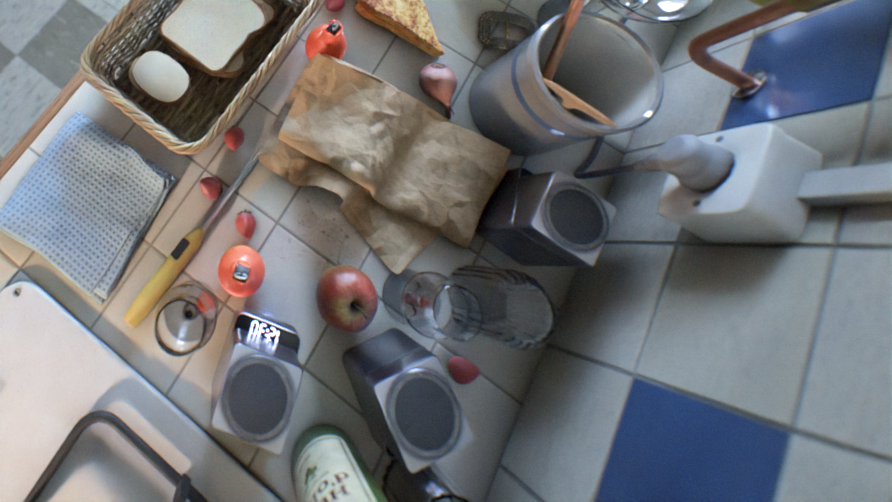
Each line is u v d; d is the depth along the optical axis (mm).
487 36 633
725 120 477
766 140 376
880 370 274
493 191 553
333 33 554
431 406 398
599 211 455
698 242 424
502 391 502
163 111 597
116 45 589
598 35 507
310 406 496
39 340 507
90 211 552
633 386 399
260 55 627
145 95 594
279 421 394
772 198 361
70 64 1553
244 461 479
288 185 574
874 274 303
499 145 544
